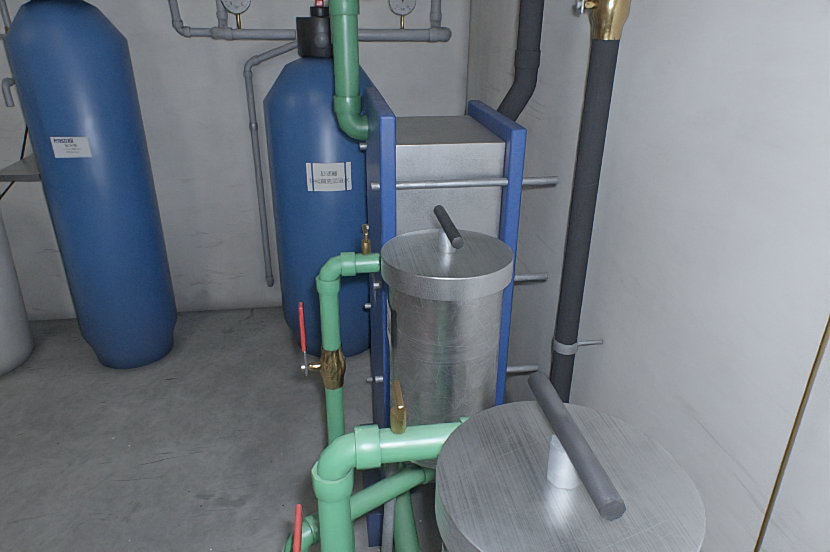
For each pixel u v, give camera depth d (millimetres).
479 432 457
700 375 927
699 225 909
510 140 1089
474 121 1311
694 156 913
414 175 1116
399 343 798
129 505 1581
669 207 985
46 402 1983
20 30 1700
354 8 1222
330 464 524
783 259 747
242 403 1976
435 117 1355
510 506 390
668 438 1027
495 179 1117
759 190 782
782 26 734
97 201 1882
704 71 881
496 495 399
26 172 1994
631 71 1086
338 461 522
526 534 370
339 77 1272
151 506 1577
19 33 1698
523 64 1198
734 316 842
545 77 1504
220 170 2341
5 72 2109
